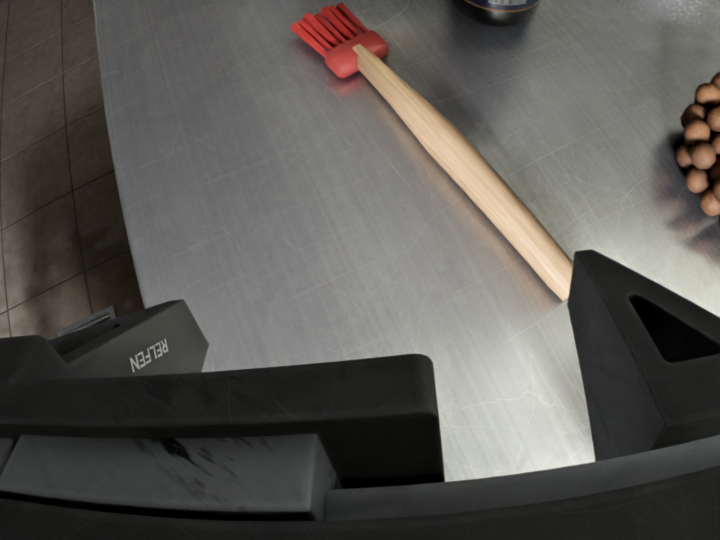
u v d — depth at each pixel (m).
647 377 0.066
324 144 0.247
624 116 0.247
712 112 0.204
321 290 0.218
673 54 0.265
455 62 0.264
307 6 0.288
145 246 0.231
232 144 0.250
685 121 0.221
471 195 0.220
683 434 0.061
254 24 0.285
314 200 0.235
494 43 0.269
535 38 0.270
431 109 0.231
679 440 0.062
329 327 0.212
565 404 0.195
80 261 1.233
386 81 0.241
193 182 0.243
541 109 0.250
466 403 0.197
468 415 0.196
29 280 1.222
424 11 0.281
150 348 0.089
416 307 0.213
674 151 0.237
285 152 0.246
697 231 0.220
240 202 0.237
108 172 1.336
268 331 0.213
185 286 0.222
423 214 0.229
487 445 0.191
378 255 0.223
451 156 0.221
